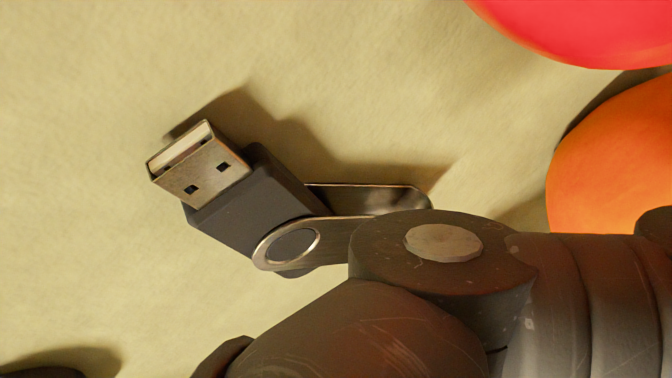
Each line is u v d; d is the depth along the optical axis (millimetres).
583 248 52
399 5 84
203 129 80
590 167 128
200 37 72
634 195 119
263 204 93
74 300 105
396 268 50
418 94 104
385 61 93
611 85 138
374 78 95
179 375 157
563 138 150
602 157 126
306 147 101
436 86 105
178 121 82
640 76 142
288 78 85
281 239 103
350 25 83
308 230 105
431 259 52
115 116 76
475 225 59
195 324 136
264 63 81
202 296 127
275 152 98
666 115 119
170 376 155
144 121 79
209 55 75
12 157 74
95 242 95
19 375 115
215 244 112
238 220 93
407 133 113
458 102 113
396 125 109
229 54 77
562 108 136
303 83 88
